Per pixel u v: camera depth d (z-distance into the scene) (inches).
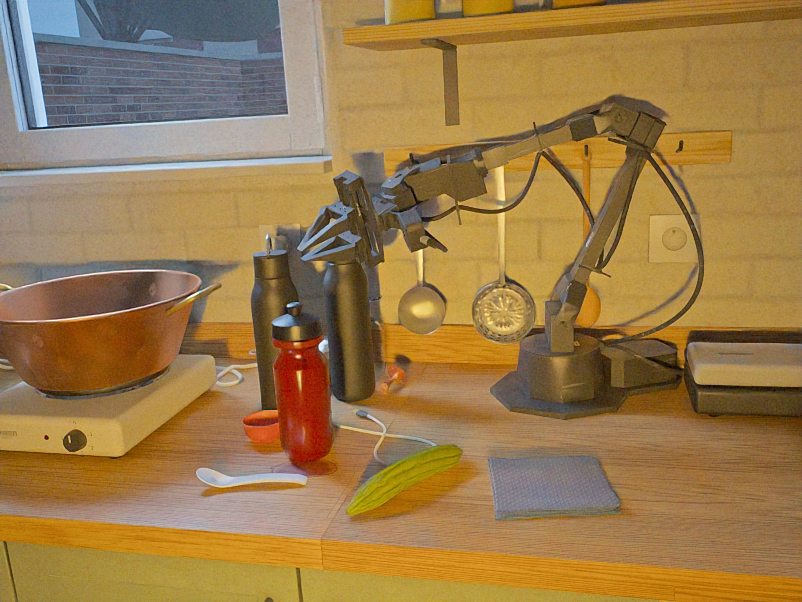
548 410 45.31
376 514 35.64
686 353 47.51
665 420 43.86
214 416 48.49
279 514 36.16
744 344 45.79
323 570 35.17
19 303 50.39
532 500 35.53
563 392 46.08
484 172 45.21
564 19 41.18
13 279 63.53
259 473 40.42
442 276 54.90
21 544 39.07
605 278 52.26
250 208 57.04
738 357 43.67
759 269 49.82
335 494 37.72
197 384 50.10
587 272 46.06
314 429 40.68
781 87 46.92
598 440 41.85
